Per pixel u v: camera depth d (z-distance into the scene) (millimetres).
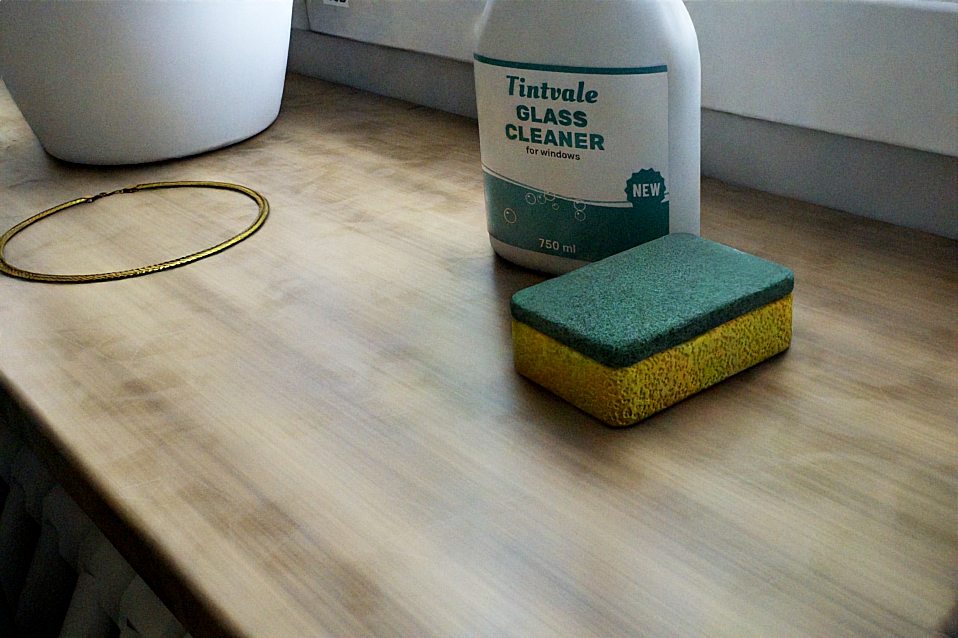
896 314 443
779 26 523
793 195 576
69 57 674
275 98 773
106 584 576
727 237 531
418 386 421
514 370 426
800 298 463
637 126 451
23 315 516
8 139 822
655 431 378
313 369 441
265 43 732
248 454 386
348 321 480
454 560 323
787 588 300
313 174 679
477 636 293
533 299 408
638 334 375
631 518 334
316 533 341
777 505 334
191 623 334
